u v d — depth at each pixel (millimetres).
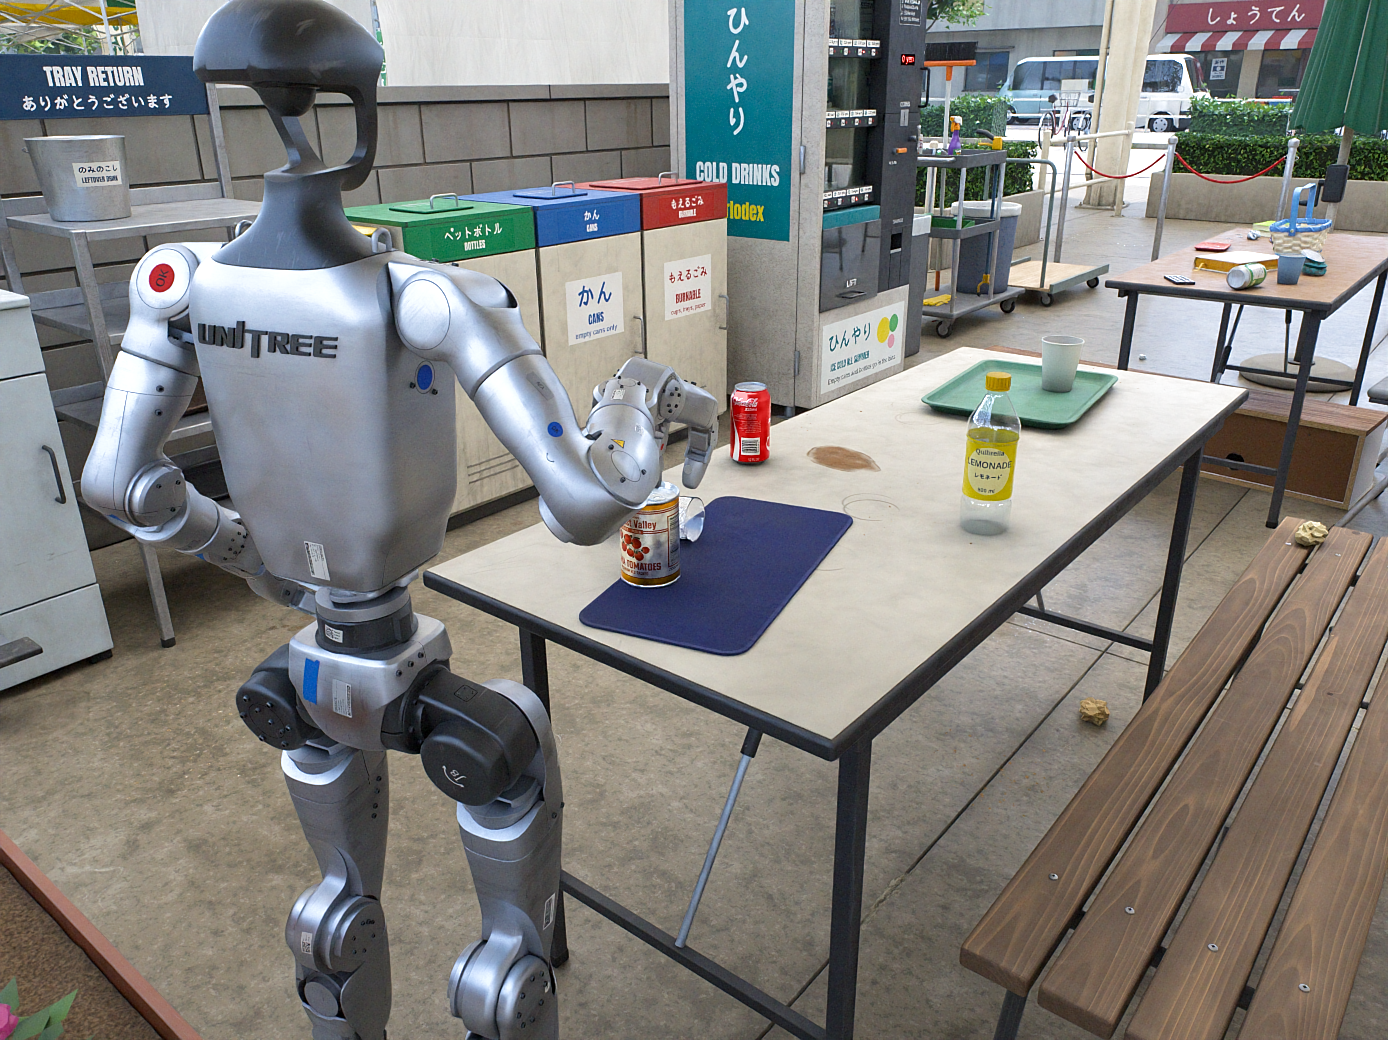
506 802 1056
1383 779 1357
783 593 1229
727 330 4263
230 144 3129
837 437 1775
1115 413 1888
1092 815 1296
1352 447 3243
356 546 904
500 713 999
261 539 950
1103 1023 1017
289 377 854
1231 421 3471
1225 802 1317
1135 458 1664
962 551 1341
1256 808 1305
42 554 2320
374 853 1219
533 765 1058
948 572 1284
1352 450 3245
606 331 3494
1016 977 1068
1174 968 1072
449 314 804
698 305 3840
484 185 3884
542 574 1290
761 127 3880
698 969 1391
